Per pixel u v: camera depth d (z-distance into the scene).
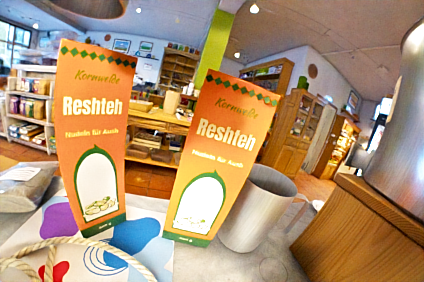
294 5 1.345
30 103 1.056
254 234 0.195
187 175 0.167
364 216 0.120
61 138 0.099
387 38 0.839
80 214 0.136
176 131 1.542
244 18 2.186
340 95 2.805
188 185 0.172
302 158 2.666
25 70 1.052
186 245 0.211
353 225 0.131
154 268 0.153
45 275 0.070
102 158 0.148
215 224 0.194
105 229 0.179
